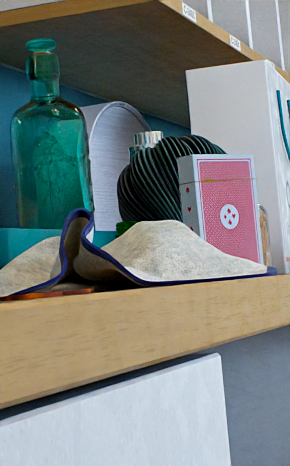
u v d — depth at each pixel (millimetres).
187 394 521
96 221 1251
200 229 856
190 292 534
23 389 358
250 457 1160
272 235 1233
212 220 864
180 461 502
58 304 390
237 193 881
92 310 418
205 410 544
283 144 1304
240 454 1163
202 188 861
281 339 1152
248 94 1242
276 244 1232
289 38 1969
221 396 572
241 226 881
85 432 406
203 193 861
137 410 458
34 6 1236
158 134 1122
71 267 779
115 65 1521
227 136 1246
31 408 378
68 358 394
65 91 1649
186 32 1361
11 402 352
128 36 1353
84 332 409
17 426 357
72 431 396
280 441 1151
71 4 1223
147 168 1014
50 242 801
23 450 359
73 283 765
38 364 370
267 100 1237
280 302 707
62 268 730
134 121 1357
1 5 1247
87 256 734
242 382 1163
